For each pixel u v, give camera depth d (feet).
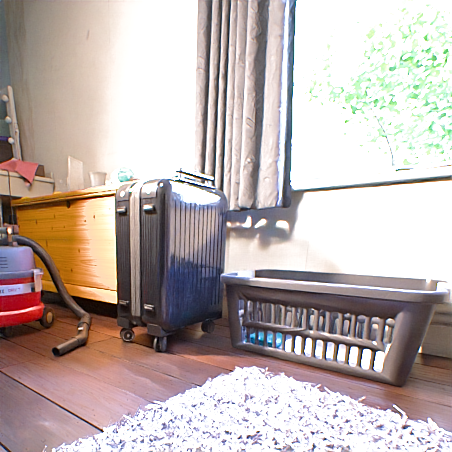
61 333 4.045
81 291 5.023
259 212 4.377
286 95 3.735
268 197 3.876
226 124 4.048
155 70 5.052
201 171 4.392
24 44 7.119
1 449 1.784
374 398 2.430
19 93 7.573
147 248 3.172
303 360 3.063
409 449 1.549
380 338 2.584
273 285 2.977
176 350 3.459
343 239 3.787
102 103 5.908
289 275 4.073
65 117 6.650
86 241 4.805
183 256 3.295
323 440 1.695
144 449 1.496
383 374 2.651
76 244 4.978
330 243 3.883
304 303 2.890
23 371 2.852
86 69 6.021
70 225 4.993
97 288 4.815
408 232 3.389
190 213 3.264
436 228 3.241
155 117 5.206
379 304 2.515
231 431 1.721
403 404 2.344
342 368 2.851
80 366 2.983
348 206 3.697
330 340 2.843
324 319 3.835
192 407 1.922
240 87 3.846
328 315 2.788
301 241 4.093
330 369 2.931
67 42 6.225
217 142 4.144
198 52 4.068
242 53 3.765
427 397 2.459
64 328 4.278
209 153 4.218
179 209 3.130
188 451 1.553
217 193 3.596
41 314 4.114
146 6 4.957
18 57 7.350
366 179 3.422
